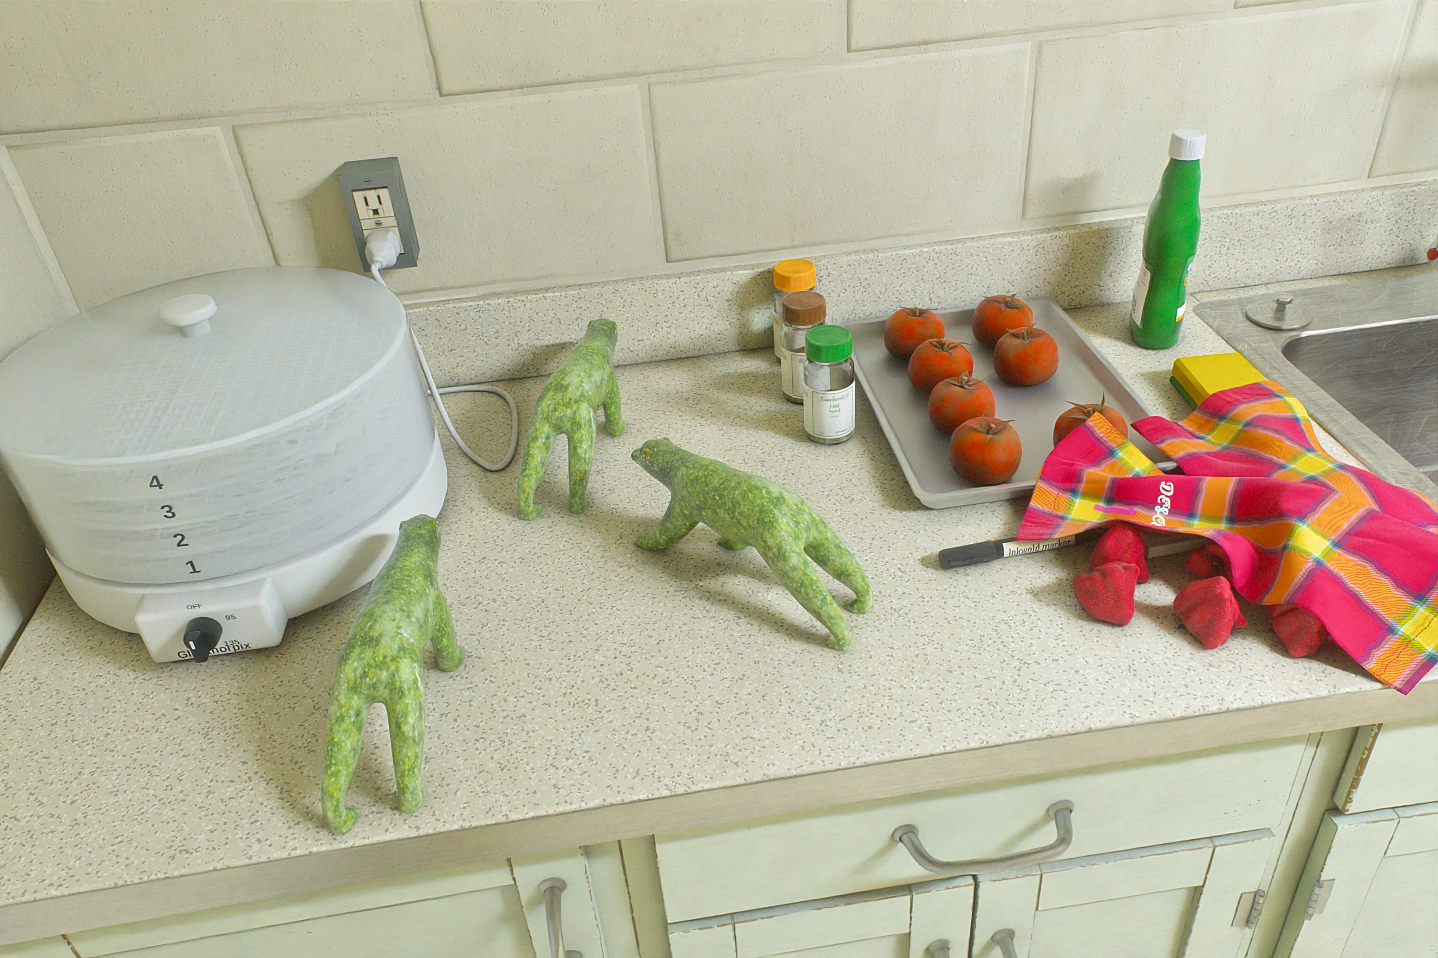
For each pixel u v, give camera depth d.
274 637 0.892
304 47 1.047
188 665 0.901
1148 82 1.182
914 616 0.893
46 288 1.098
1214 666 0.829
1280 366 1.167
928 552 0.957
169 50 1.034
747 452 1.103
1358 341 1.235
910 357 1.206
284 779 0.797
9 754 0.835
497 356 1.235
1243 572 0.867
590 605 0.929
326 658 0.897
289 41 1.043
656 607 0.921
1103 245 1.264
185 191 1.105
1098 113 1.193
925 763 0.783
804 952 0.971
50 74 1.032
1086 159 1.220
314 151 1.101
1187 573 0.915
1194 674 0.823
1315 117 1.232
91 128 1.066
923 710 0.810
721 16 1.084
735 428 1.141
